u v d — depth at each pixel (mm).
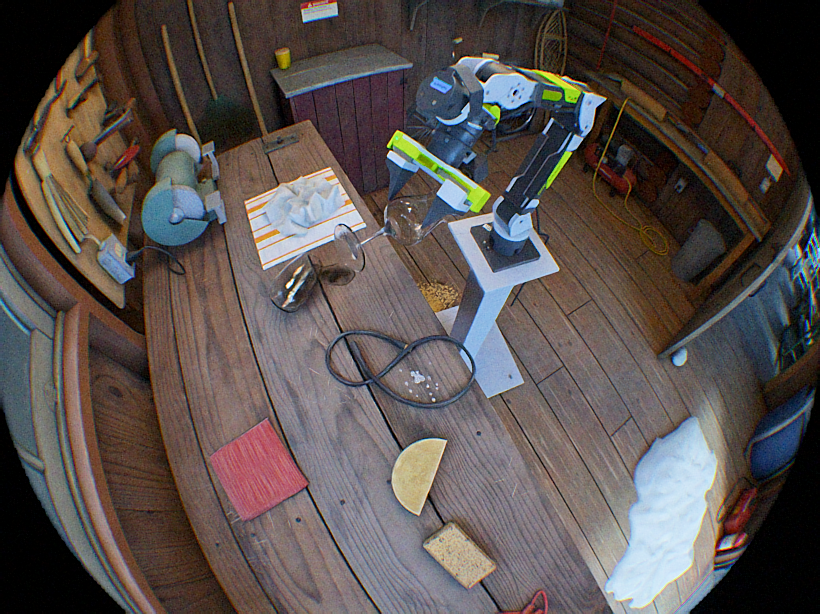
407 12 1458
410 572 440
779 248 649
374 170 1947
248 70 1258
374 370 620
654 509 1116
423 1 1294
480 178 524
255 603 381
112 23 378
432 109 370
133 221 786
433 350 641
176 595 307
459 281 1778
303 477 515
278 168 904
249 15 1080
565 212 2059
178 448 523
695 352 1561
